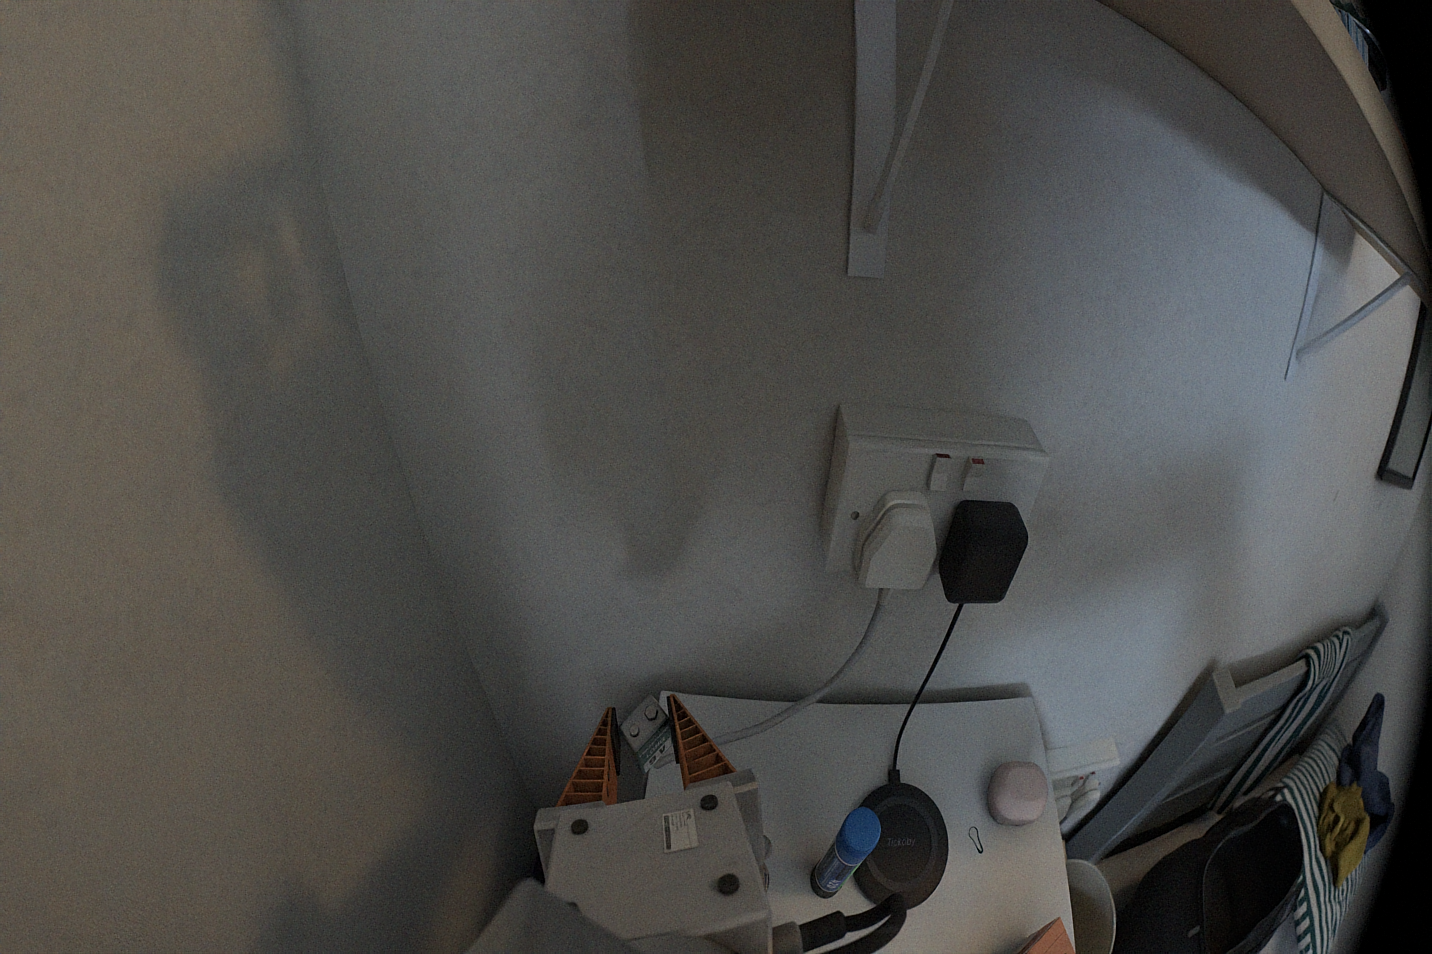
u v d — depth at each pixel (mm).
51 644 120
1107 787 440
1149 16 86
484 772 562
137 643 169
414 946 389
